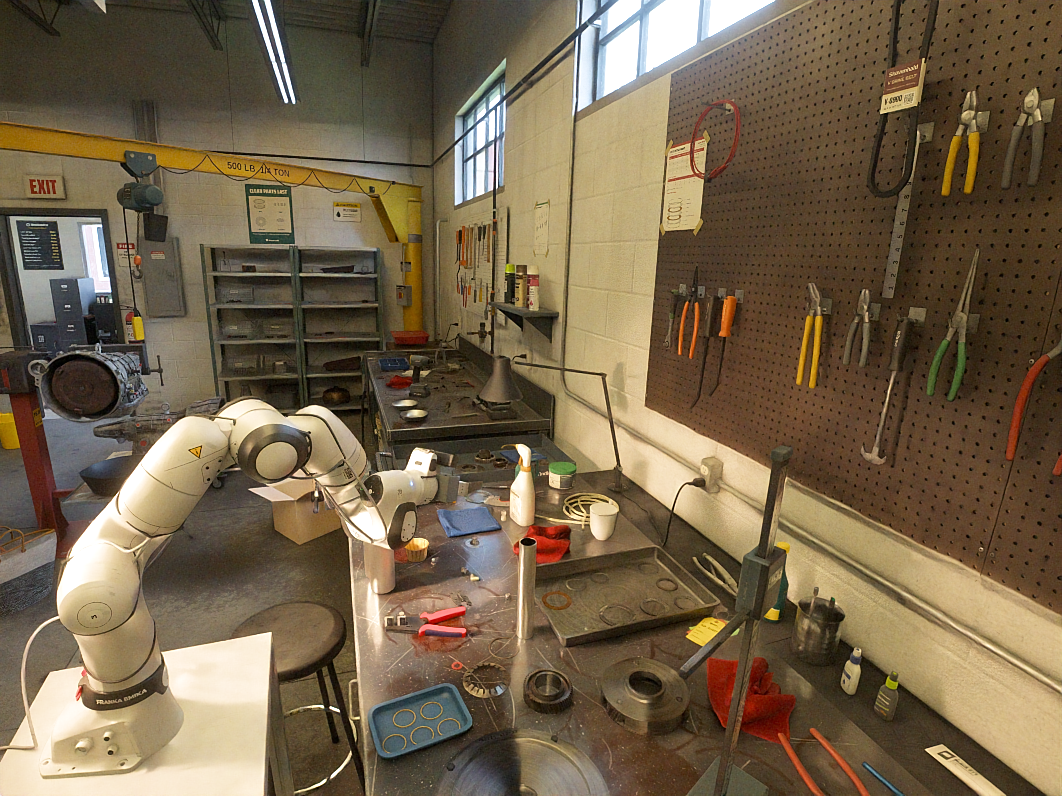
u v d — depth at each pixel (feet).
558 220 9.192
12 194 16.034
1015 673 3.031
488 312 13.495
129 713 2.857
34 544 8.560
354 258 19.961
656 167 6.327
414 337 17.032
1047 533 2.813
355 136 18.929
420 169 19.931
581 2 7.866
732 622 2.249
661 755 3.186
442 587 4.816
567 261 8.846
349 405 19.646
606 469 8.025
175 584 9.328
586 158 8.045
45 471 10.047
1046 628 2.876
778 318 4.612
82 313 27.582
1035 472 2.859
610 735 3.323
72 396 9.003
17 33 15.054
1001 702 3.105
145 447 12.651
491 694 3.611
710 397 5.549
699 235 5.556
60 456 14.865
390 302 20.800
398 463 8.224
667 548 5.622
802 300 4.354
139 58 16.267
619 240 7.267
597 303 7.995
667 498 6.525
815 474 4.329
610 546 5.614
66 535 10.651
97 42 15.793
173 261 17.750
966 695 3.306
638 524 6.129
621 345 7.386
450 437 9.548
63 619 2.449
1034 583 2.879
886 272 3.540
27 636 7.795
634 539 5.771
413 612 4.456
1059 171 2.658
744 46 4.748
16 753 2.867
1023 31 2.741
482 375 13.767
